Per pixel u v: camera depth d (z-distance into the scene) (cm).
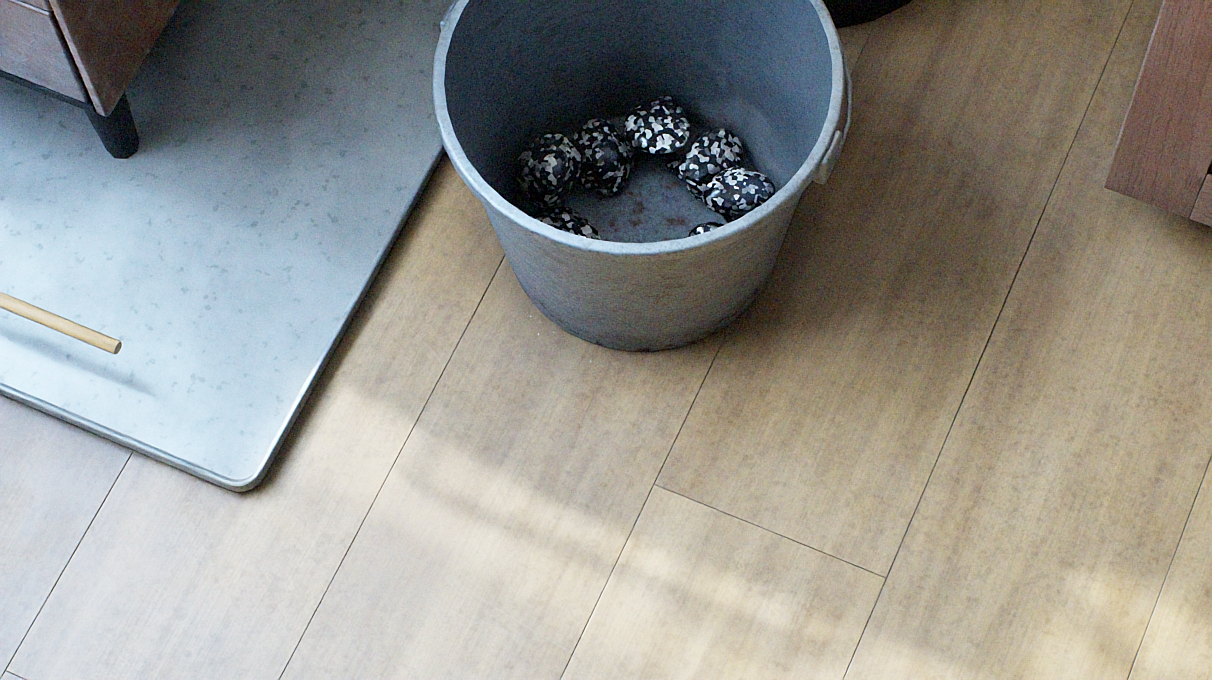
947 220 191.9
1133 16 200.0
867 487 182.0
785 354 187.1
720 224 189.4
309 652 177.3
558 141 187.3
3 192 194.7
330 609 178.8
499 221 172.8
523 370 187.0
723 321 186.1
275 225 192.7
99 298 190.2
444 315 189.3
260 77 198.9
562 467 183.3
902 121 196.1
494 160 186.3
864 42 199.5
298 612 178.7
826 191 193.4
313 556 180.6
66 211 193.8
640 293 173.8
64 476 184.0
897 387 185.6
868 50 199.1
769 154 190.3
